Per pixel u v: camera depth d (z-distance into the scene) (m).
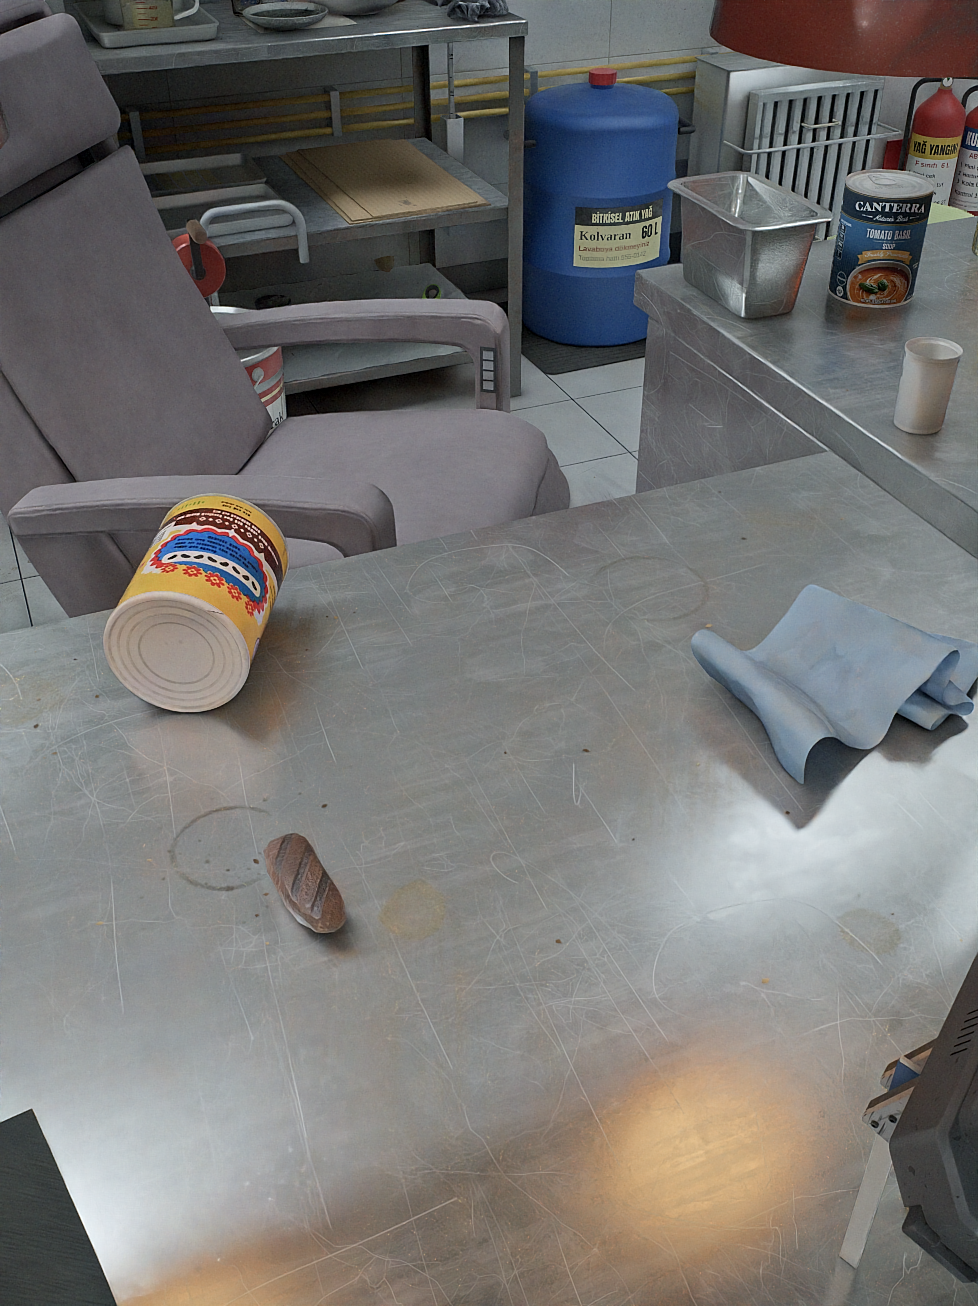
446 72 3.337
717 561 0.888
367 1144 0.530
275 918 0.629
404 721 0.750
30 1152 0.523
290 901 0.615
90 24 2.480
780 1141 0.530
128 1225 0.502
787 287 1.273
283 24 2.514
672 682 0.778
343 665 0.794
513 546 0.904
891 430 1.089
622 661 0.796
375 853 0.664
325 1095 0.549
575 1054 0.565
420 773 0.713
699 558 0.891
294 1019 0.580
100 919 0.629
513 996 0.590
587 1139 0.531
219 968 0.604
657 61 3.489
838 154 3.580
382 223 2.791
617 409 3.104
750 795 0.698
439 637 0.817
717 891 0.642
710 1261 0.490
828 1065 0.560
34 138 1.653
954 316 1.290
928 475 1.029
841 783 0.705
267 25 2.526
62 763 0.721
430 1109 0.543
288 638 0.817
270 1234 0.499
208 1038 0.572
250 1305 0.477
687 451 1.388
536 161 3.179
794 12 0.448
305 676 0.785
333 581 0.869
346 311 2.032
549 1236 0.498
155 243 1.908
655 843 0.669
